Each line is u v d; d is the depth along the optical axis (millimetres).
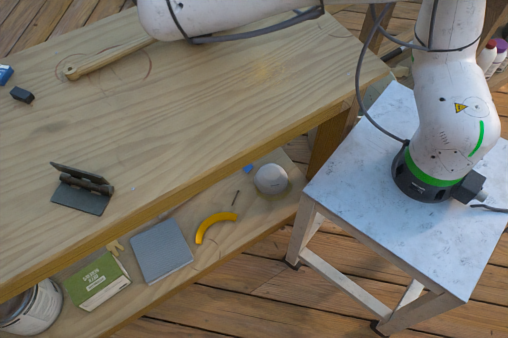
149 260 1213
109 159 743
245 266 1448
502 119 1788
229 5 486
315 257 1253
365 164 948
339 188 915
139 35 911
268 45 896
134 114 796
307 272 1437
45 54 879
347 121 999
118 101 813
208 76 848
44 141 763
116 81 840
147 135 771
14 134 771
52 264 711
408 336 1330
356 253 1473
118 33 914
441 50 763
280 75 849
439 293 836
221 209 1343
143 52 884
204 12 495
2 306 1005
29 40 2032
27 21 2104
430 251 841
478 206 883
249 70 857
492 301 1388
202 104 810
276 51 885
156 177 724
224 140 765
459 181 854
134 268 1241
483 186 919
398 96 1054
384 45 1740
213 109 803
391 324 1151
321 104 811
